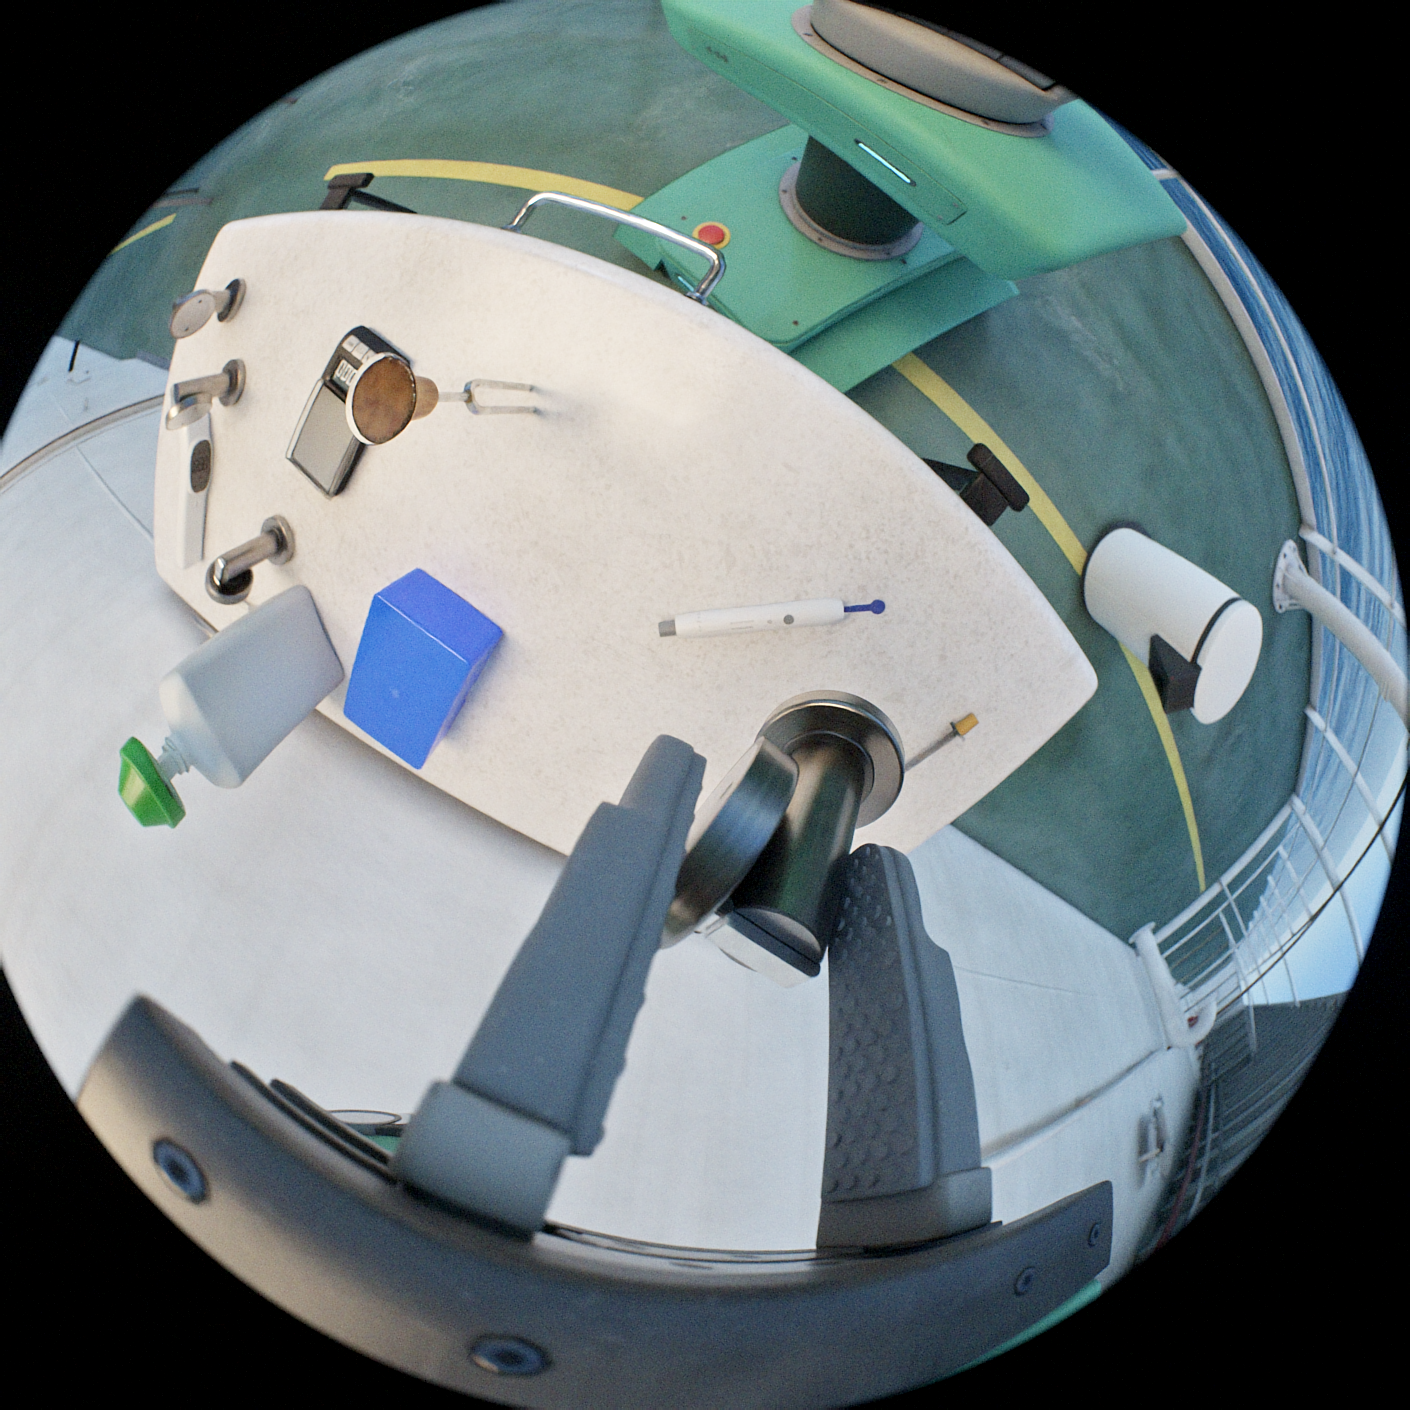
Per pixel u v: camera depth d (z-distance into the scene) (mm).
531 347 205
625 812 64
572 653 324
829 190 236
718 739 355
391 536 280
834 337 507
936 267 388
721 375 210
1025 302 452
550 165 392
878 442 221
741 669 317
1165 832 1210
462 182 392
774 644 304
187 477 207
